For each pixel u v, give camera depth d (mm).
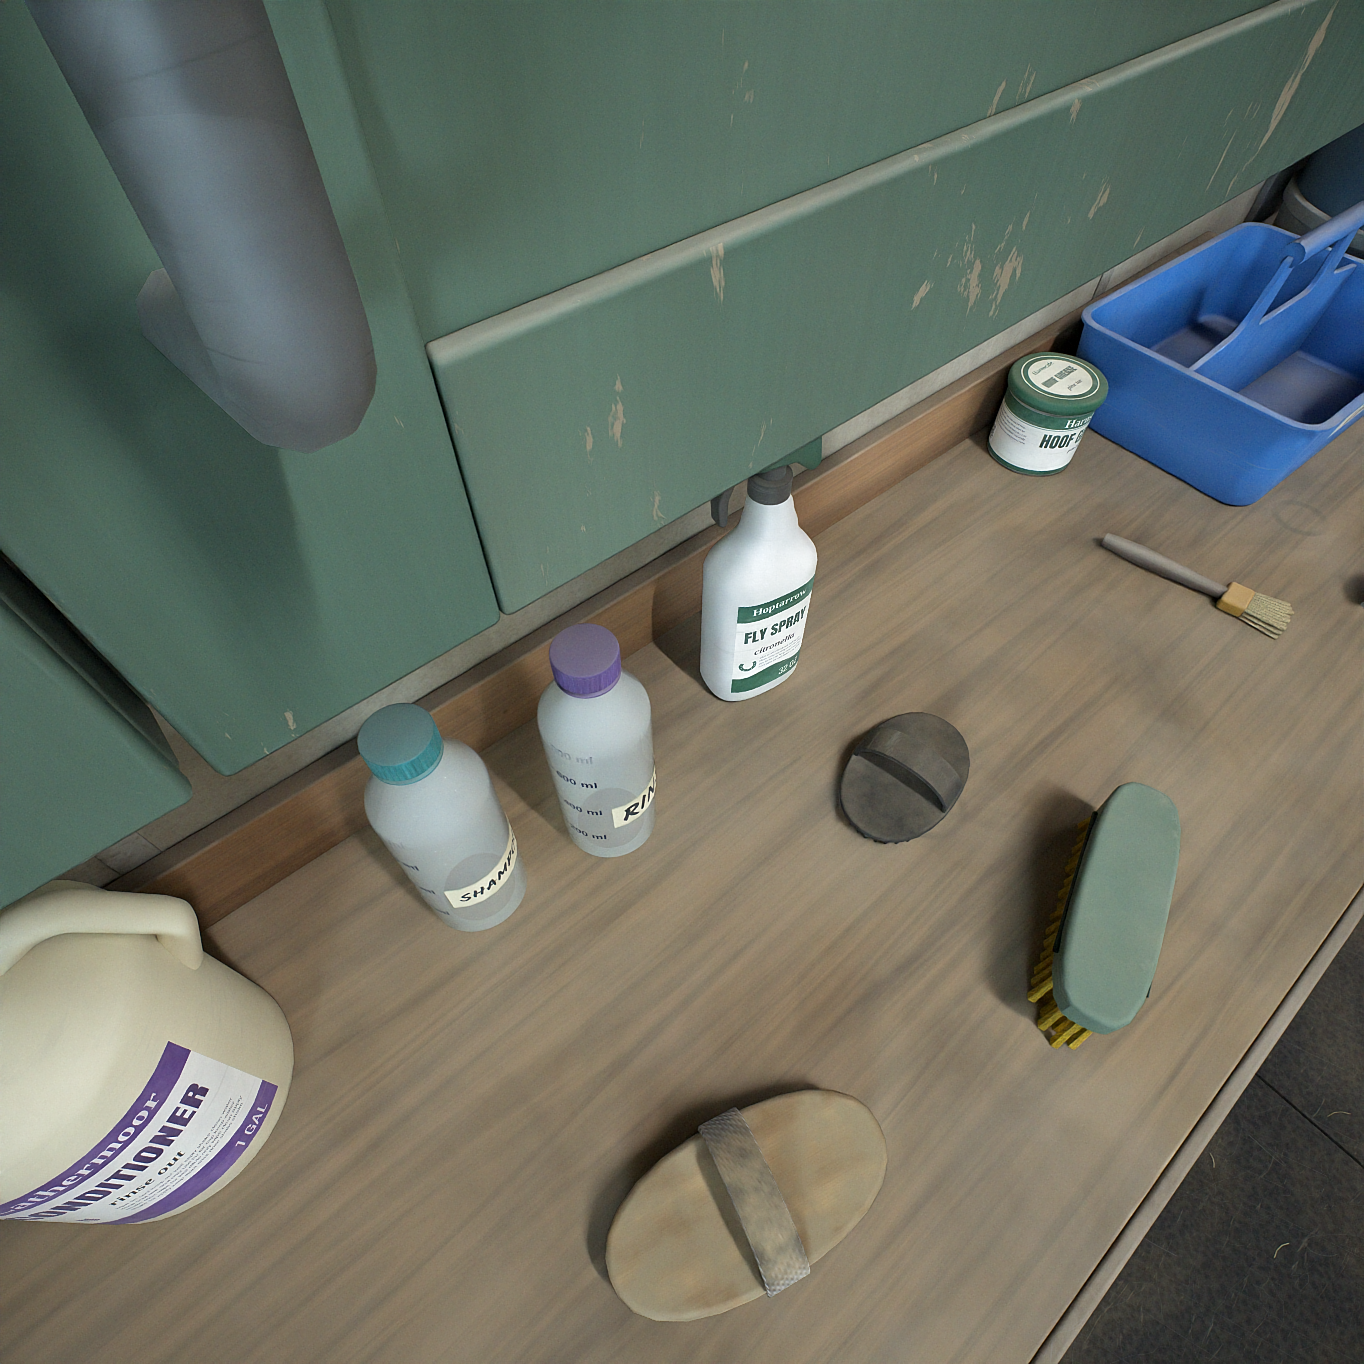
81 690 104
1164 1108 549
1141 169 204
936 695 756
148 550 97
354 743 617
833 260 147
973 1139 537
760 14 113
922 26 134
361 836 668
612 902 635
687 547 746
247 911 630
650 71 107
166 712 114
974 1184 522
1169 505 916
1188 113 202
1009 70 155
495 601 146
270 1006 555
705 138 120
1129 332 1029
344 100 82
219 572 106
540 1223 509
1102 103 173
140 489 92
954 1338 476
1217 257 1062
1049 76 165
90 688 106
